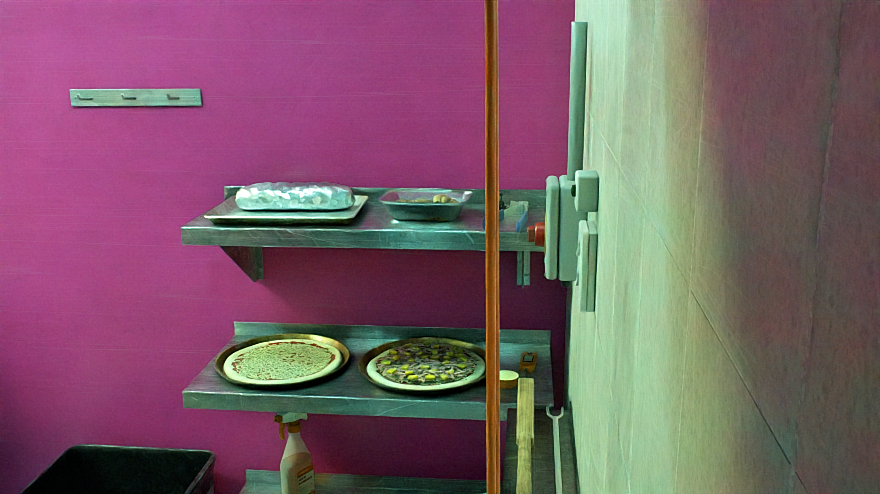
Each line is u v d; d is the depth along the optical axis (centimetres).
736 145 38.9
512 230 178.1
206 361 222.6
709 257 44.3
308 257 212.2
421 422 220.9
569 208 136.6
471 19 193.4
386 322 214.6
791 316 30.3
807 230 28.8
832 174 26.5
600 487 104.9
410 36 195.8
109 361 225.5
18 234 218.6
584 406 136.5
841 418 25.2
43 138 211.2
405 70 197.9
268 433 226.2
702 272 46.1
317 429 224.5
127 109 207.0
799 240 29.6
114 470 229.6
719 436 41.2
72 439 233.0
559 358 212.5
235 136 206.1
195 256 215.2
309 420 224.0
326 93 201.1
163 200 212.2
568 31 192.0
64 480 223.8
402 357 199.1
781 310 31.5
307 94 201.7
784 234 31.3
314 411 184.1
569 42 192.6
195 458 226.4
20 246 219.4
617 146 92.4
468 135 200.4
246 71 201.7
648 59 68.9
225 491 232.3
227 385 189.0
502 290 209.4
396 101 200.0
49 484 216.9
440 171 203.3
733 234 39.2
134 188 212.1
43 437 233.8
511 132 199.2
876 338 22.8
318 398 183.2
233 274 215.4
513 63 195.0
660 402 59.6
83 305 222.0
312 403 183.6
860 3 24.3
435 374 188.1
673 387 54.5
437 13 193.8
